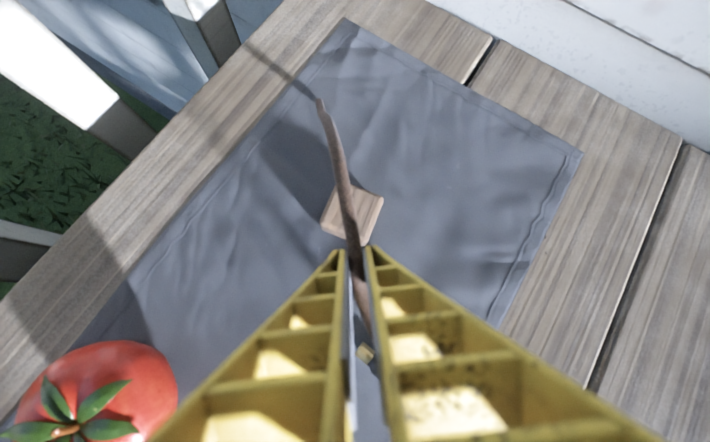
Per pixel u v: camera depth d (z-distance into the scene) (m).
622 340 0.187
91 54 1.200
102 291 0.180
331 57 0.228
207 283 0.184
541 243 0.201
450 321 0.068
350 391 0.061
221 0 0.259
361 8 0.242
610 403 0.178
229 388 0.054
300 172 0.203
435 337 0.069
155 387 0.142
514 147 0.216
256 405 0.054
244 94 0.218
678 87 0.221
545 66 0.236
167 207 0.195
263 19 0.415
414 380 0.054
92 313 0.177
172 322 0.177
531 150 0.216
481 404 0.055
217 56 0.289
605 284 0.196
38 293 0.179
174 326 0.177
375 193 0.202
